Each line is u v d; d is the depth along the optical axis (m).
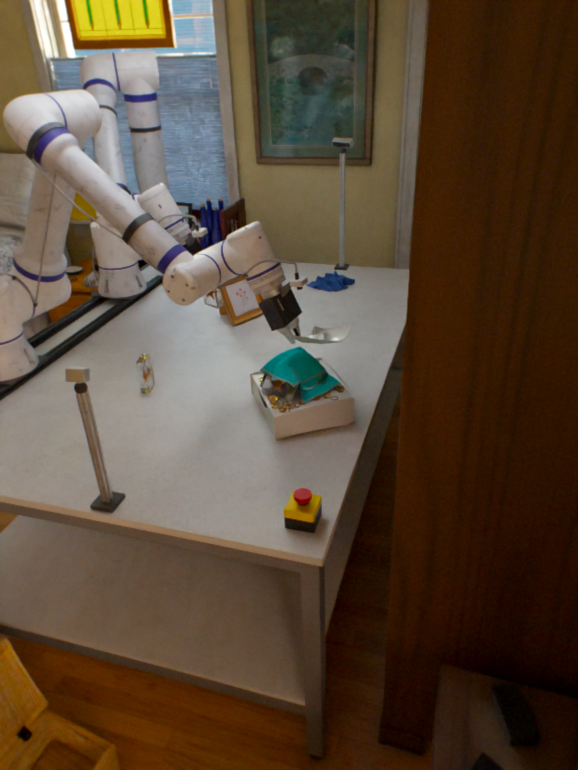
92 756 1.659
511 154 0.893
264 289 1.586
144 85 2.179
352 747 1.683
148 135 2.266
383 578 2.187
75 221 3.671
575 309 0.971
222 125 3.150
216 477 1.515
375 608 2.076
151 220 1.543
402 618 1.434
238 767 1.649
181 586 1.889
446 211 0.958
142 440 1.668
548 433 1.089
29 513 1.508
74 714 1.797
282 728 1.734
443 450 1.174
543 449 1.108
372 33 2.736
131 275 2.516
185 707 1.799
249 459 1.574
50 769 1.647
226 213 3.038
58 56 3.369
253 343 2.173
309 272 2.805
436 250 0.992
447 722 1.245
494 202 0.931
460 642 1.413
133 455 1.609
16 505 1.507
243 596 1.846
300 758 1.663
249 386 1.905
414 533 1.297
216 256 1.595
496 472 1.162
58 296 2.050
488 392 1.086
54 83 3.361
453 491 1.214
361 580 2.183
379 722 1.739
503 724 1.226
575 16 0.796
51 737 1.743
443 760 1.182
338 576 1.899
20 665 1.596
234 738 1.716
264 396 1.708
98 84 2.089
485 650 1.400
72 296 3.358
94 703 1.823
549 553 1.215
